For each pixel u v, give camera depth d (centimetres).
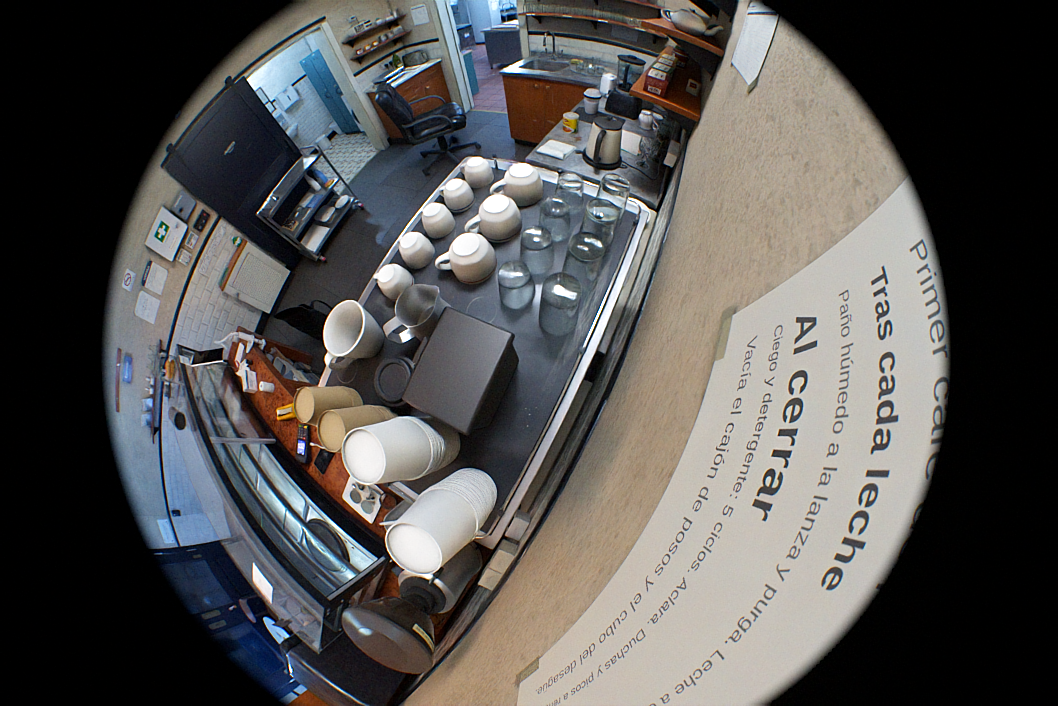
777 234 11.6
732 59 17.2
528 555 42.4
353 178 232.7
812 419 6.0
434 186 215.0
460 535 22.6
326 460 88.5
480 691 13.0
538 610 21.0
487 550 80.1
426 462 29.5
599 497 27.5
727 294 18.1
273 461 82.6
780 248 11.1
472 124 236.3
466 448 41.7
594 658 8.2
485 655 21.9
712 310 20.3
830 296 6.1
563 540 30.0
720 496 9.7
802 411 6.7
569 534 29.4
